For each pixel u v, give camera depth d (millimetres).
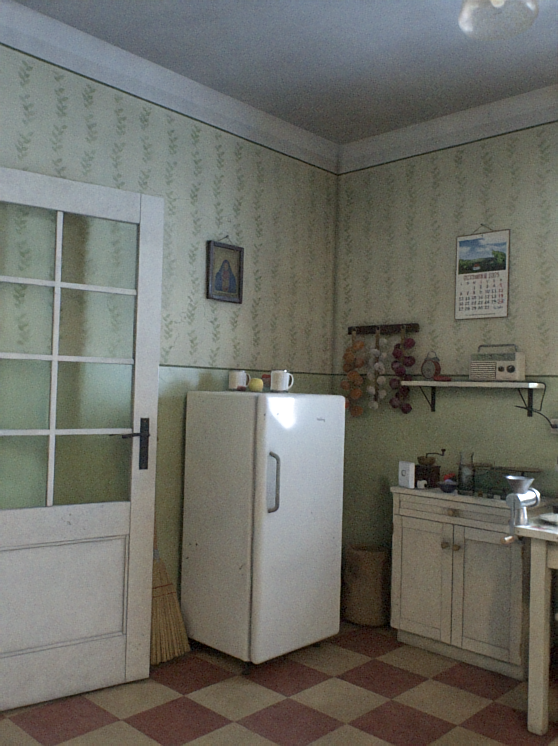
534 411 3185
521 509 2653
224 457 3119
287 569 3067
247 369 3726
